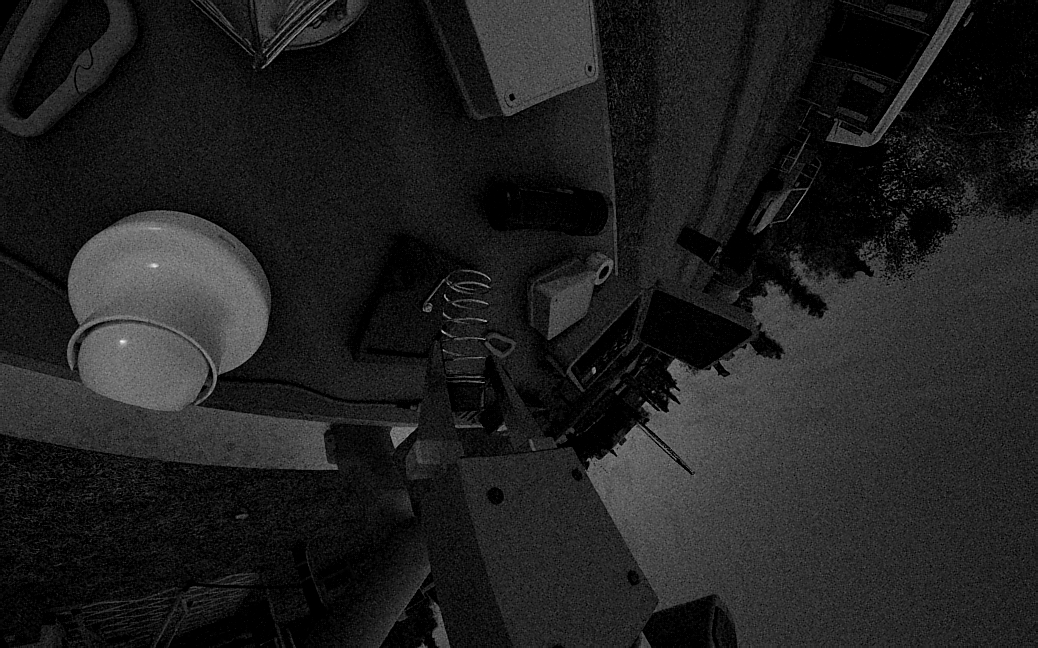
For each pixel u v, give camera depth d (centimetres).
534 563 5.9
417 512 259.8
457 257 21.4
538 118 16.8
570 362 39.7
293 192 9.2
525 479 8.7
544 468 9.8
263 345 12.2
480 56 8.3
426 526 8.2
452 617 5.5
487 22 7.0
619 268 196.1
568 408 472.3
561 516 8.1
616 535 8.7
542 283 30.3
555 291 29.5
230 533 59.8
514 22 7.5
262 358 12.6
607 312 41.8
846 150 916.0
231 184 6.5
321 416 19.9
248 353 9.9
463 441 203.7
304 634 224.1
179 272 5.0
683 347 55.5
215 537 52.8
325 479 98.2
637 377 141.1
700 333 45.0
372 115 9.7
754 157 296.7
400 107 10.4
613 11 47.8
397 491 41.0
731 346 41.9
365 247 14.8
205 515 46.3
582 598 5.6
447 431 10.3
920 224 673.9
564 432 75.9
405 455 147.3
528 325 38.9
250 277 8.4
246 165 6.6
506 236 23.9
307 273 12.5
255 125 5.8
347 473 41.5
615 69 66.8
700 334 47.0
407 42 7.9
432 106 11.5
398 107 10.3
